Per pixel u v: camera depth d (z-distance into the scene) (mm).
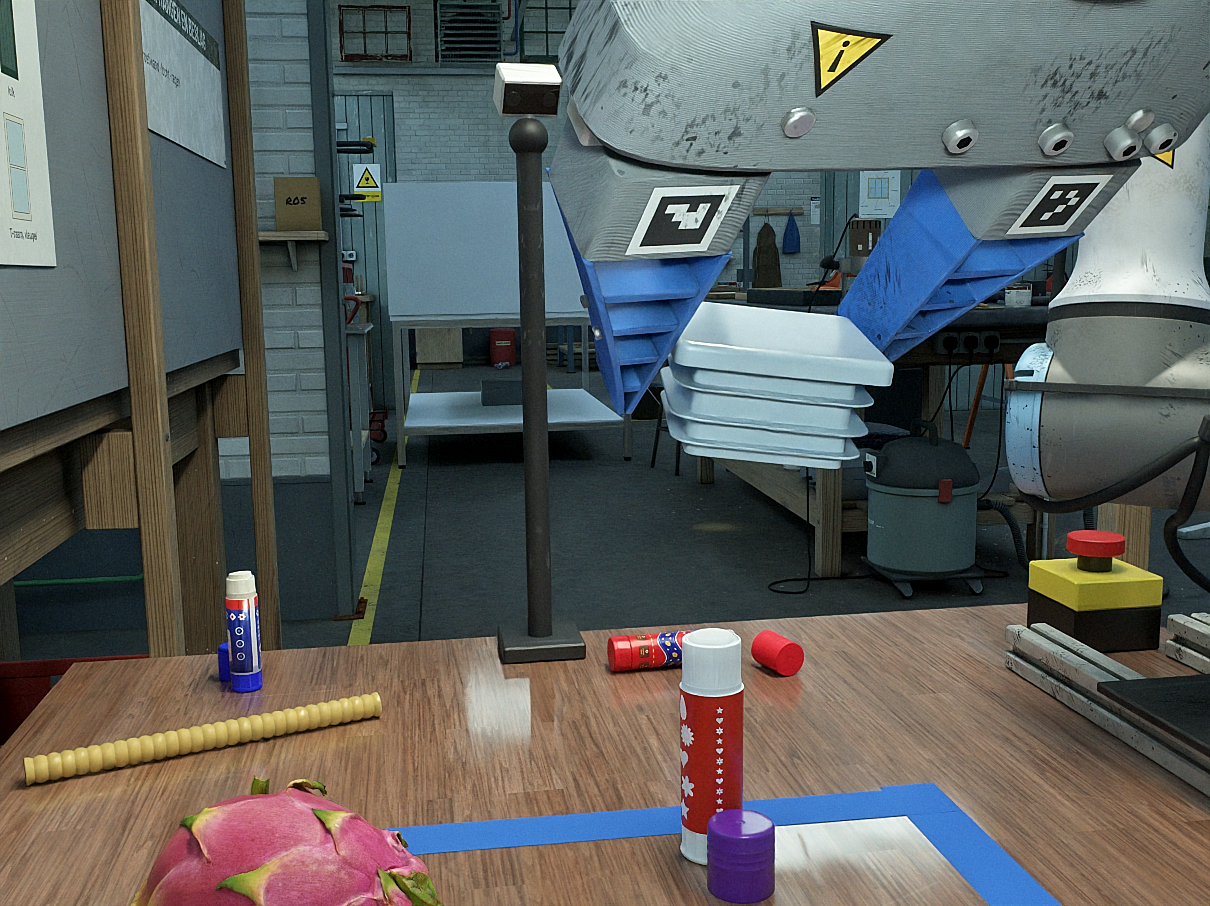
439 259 6338
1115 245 648
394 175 9202
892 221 294
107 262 1266
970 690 792
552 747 707
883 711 757
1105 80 221
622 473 6227
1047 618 894
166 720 761
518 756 695
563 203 235
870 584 3936
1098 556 870
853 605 3691
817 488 4034
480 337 14090
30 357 1017
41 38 1076
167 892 452
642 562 4288
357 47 13435
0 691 2014
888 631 925
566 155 231
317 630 3518
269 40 3381
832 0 186
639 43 191
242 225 2085
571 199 232
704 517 5065
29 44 1035
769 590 3882
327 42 3404
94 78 1241
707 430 280
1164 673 819
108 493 1346
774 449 278
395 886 455
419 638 3437
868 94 204
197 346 1720
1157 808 615
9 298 972
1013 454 666
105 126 1277
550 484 5931
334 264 3484
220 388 2121
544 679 827
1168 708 654
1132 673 729
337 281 3496
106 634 3512
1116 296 633
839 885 543
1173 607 3614
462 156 13760
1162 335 625
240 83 2050
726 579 4030
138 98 1293
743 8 187
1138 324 628
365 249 9264
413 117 13624
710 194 224
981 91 212
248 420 2136
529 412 858
